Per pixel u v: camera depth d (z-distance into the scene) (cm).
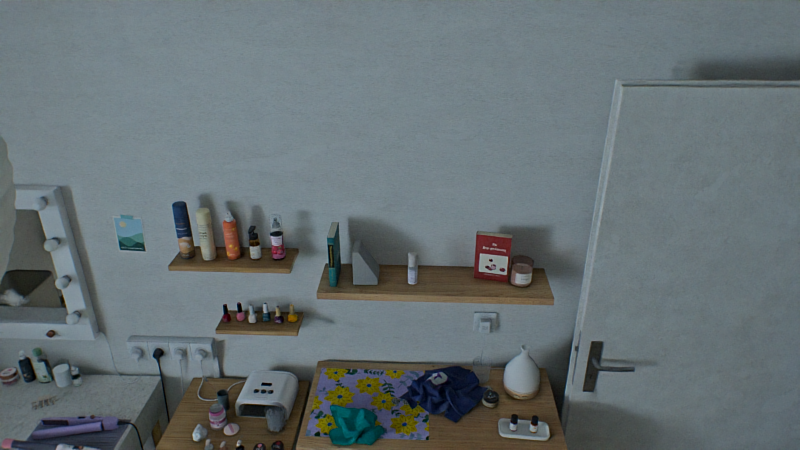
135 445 223.8
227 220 203.6
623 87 167.6
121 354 243.0
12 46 189.6
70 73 192.5
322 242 215.6
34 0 183.0
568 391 220.0
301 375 243.6
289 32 183.5
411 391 219.2
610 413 220.3
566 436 226.3
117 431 217.1
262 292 226.5
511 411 212.4
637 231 187.0
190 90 193.0
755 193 179.7
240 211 211.6
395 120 194.2
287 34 183.8
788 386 210.8
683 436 223.4
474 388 222.5
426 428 205.0
